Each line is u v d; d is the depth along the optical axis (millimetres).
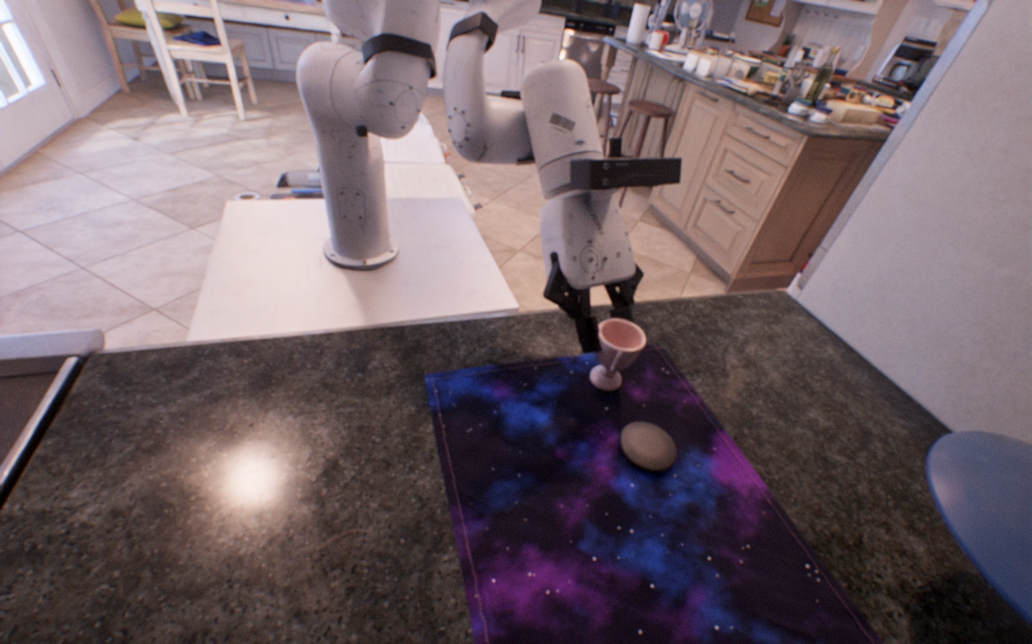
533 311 619
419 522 365
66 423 384
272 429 410
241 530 340
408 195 1968
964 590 392
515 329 572
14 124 2399
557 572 351
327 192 670
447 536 360
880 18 3964
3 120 2328
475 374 500
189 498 352
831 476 467
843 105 2077
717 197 2483
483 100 471
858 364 627
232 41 3326
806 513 428
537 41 4591
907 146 567
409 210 915
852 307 652
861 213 627
